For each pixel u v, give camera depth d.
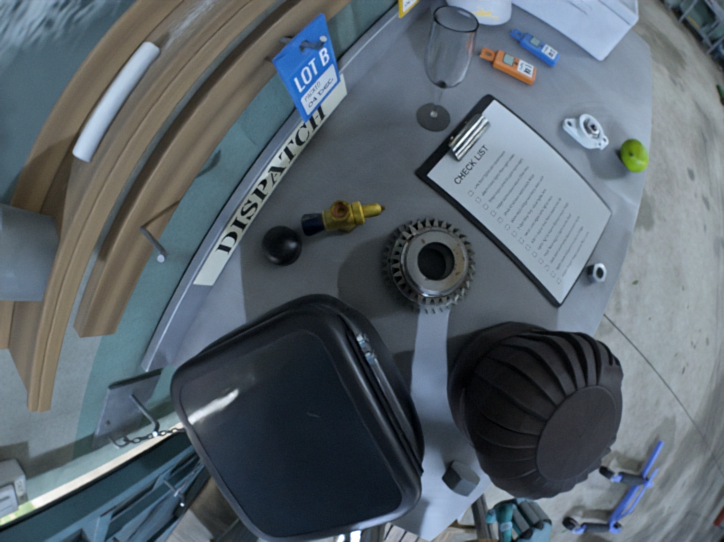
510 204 0.407
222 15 0.121
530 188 0.403
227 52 0.242
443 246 0.382
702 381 0.878
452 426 0.399
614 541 0.870
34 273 0.116
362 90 0.460
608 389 0.184
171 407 0.638
